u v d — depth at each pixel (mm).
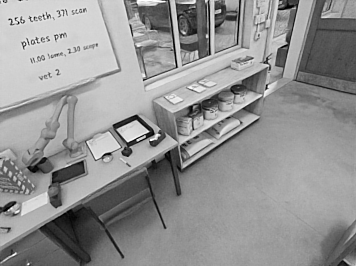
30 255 1196
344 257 1018
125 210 1409
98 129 1753
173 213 1846
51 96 1417
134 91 1805
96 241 1723
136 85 1790
